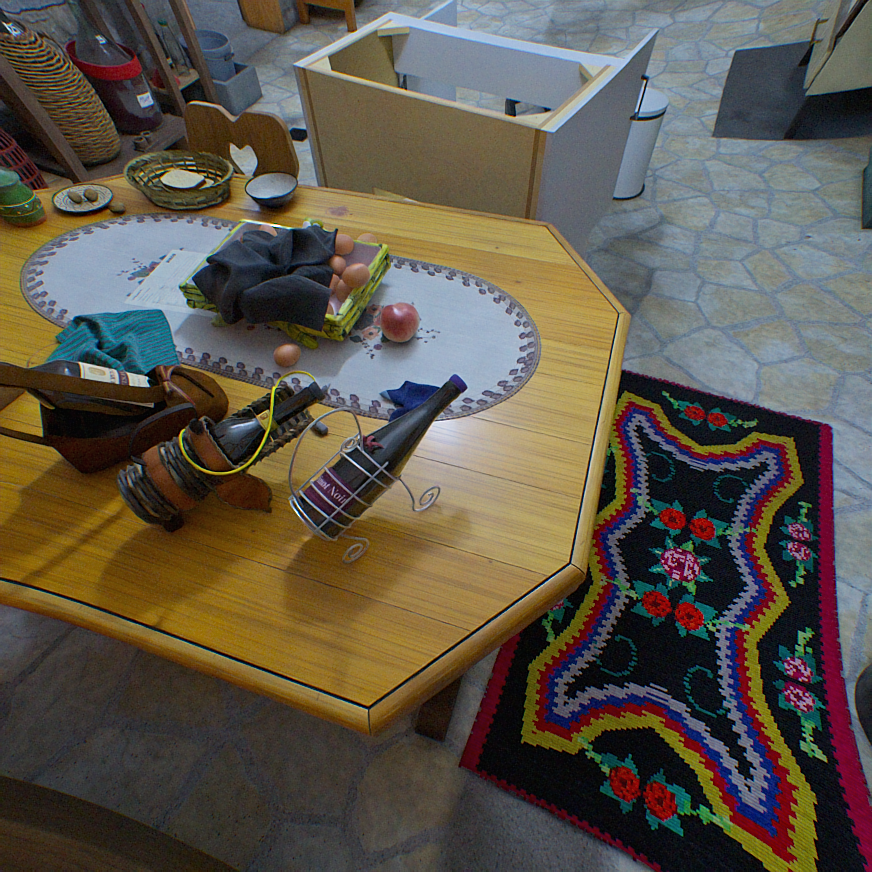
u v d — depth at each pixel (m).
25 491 0.901
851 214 2.653
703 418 1.923
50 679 1.450
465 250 1.284
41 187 2.576
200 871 1.058
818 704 1.373
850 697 1.392
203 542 0.838
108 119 2.768
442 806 1.257
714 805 1.250
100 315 1.120
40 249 1.313
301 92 1.746
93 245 1.324
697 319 2.247
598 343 1.086
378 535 0.839
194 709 1.392
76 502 0.886
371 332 1.117
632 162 2.646
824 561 1.593
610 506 1.717
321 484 0.762
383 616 0.763
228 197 1.451
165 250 1.307
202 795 1.282
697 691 1.388
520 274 1.225
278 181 1.440
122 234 1.351
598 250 2.548
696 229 2.637
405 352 1.080
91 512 0.874
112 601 0.784
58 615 0.780
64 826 1.056
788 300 2.307
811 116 3.219
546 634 1.483
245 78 3.484
